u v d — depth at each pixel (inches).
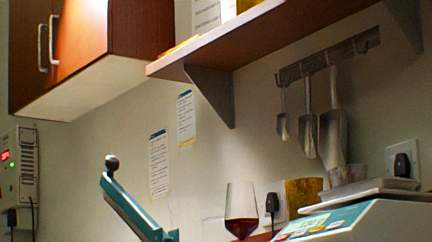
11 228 151.16
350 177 88.37
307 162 99.30
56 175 147.89
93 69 121.08
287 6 91.96
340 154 94.37
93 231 136.66
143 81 127.37
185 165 118.10
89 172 138.83
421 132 86.38
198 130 116.27
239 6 102.94
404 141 88.08
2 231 164.54
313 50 99.70
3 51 169.58
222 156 111.81
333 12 94.18
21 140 151.75
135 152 128.31
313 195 92.81
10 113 138.81
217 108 109.46
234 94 110.69
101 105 137.15
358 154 93.08
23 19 137.06
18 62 137.44
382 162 90.28
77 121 143.12
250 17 95.10
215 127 113.37
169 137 121.56
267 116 105.35
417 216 73.91
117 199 98.48
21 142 151.69
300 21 96.18
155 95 125.06
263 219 104.20
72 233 142.10
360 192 75.93
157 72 109.73
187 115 118.42
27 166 151.73
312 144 97.76
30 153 152.43
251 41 101.27
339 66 96.22
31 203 150.16
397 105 89.14
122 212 98.07
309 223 75.46
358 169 87.98
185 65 107.47
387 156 89.36
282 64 103.80
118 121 132.71
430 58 86.04
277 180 103.16
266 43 102.16
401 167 86.67
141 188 126.40
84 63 119.84
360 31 93.99
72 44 123.05
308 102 97.66
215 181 112.63
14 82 138.16
